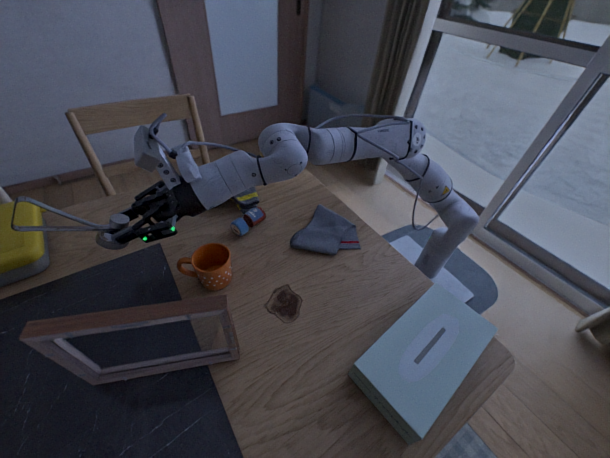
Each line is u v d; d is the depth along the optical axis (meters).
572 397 1.087
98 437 0.360
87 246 0.584
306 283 0.550
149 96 1.827
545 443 0.976
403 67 1.585
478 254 1.601
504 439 0.977
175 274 0.547
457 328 0.446
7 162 1.640
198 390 0.404
